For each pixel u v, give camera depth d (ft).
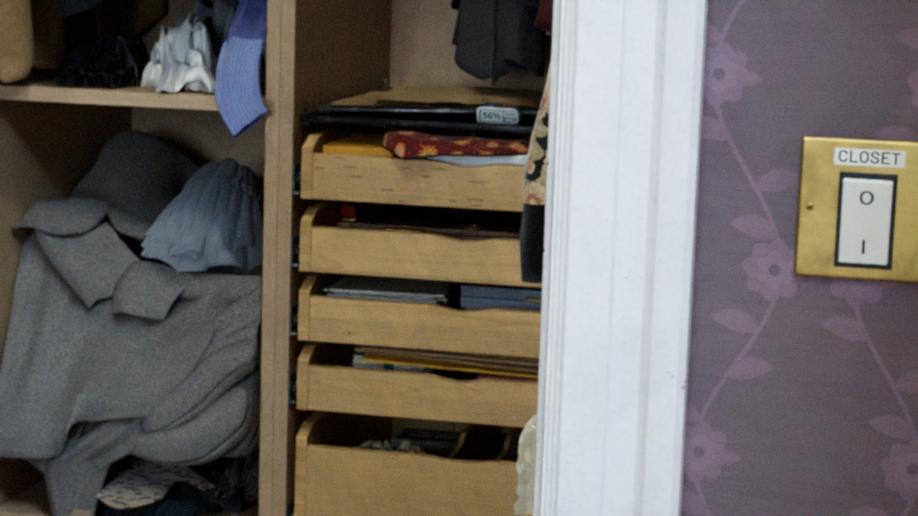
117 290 9.114
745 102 4.494
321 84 9.149
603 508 4.644
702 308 4.585
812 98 4.463
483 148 8.577
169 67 8.954
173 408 8.848
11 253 9.334
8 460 9.454
